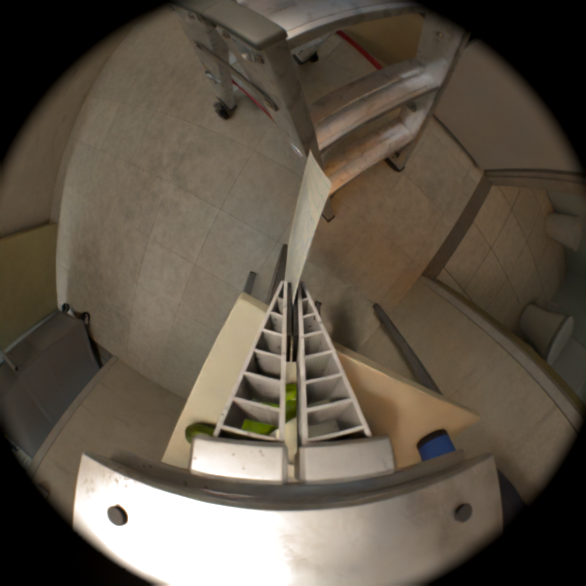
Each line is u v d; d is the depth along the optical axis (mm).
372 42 430
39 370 605
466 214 826
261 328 80
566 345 698
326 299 1035
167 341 1166
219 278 997
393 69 238
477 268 943
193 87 605
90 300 1063
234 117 691
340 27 94
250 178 811
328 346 76
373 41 391
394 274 976
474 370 489
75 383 933
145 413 1096
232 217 880
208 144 740
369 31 342
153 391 1273
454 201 807
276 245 931
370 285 1002
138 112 626
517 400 302
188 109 657
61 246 896
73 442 584
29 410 450
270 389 70
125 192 803
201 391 287
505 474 207
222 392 285
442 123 643
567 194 462
